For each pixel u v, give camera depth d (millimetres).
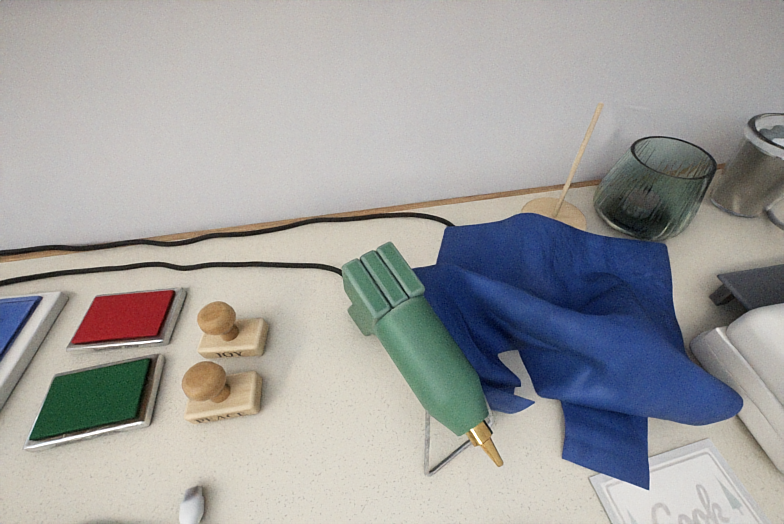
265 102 341
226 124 351
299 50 312
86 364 323
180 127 346
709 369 293
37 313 345
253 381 288
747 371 262
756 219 422
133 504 254
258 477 263
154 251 410
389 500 253
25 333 331
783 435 244
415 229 424
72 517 250
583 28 337
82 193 382
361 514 248
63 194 379
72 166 357
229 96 331
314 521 246
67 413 282
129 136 344
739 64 394
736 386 272
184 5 275
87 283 383
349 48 317
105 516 250
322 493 256
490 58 344
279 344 332
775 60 398
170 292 355
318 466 267
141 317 337
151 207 410
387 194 454
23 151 338
